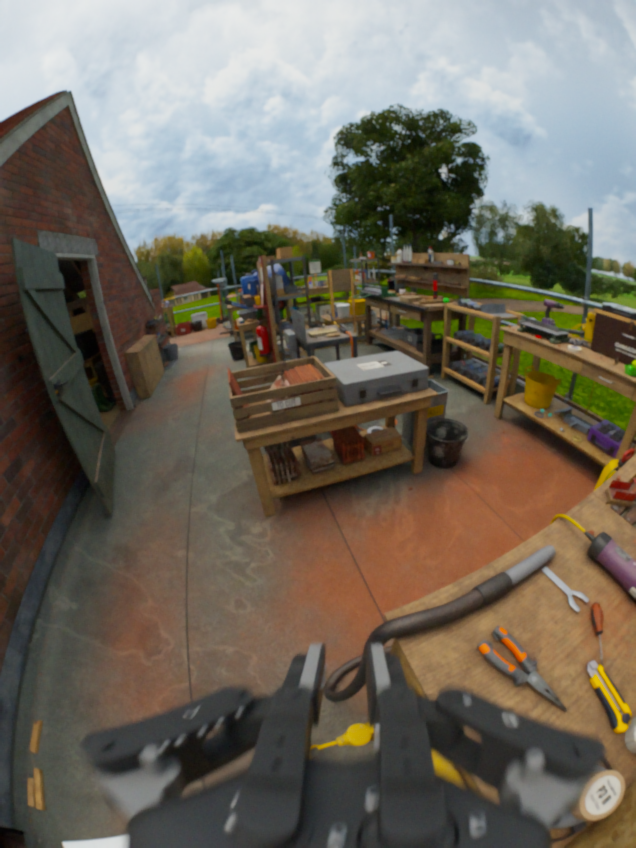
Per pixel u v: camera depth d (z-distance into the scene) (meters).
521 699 0.301
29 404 1.490
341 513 1.835
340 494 1.989
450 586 0.556
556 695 0.280
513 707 0.294
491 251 49.486
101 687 0.790
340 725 0.764
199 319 8.024
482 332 14.784
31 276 1.201
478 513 1.675
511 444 2.236
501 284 2.873
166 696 0.832
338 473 1.934
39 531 1.316
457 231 26.915
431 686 0.373
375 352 4.613
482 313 2.618
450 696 0.064
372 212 24.539
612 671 0.264
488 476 1.954
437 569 1.387
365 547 1.583
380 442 2.032
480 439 2.357
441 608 0.474
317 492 2.022
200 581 1.422
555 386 2.128
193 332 7.842
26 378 1.485
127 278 3.828
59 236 1.878
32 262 1.253
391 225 4.762
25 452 1.370
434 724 0.059
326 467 1.953
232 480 2.200
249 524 1.800
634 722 0.143
